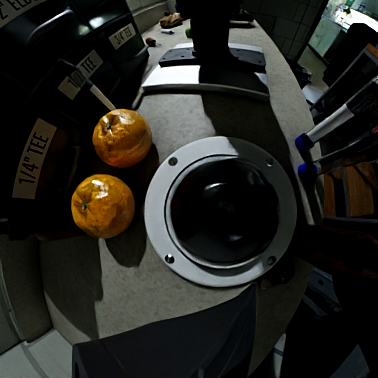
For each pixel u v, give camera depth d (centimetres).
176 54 14.1
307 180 9.2
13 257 9.5
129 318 10.1
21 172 6.0
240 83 11.6
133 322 9.8
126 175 13.5
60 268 13.7
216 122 12.6
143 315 9.9
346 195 38.8
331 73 41.8
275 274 7.7
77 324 10.9
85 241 13.2
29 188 7.0
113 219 8.2
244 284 9.1
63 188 10.7
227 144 10.1
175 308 9.6
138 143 9.7
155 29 28.2
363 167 34.5
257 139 11.4
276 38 57.2
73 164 10.7
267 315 7.5
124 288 11.0
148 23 28.2
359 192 33.9
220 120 12.6
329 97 87.1
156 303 10.1
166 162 10.8
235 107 12.6
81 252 13.1
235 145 9.9
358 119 68.7
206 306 9.2
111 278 11.6
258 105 12.1
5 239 8.6
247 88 11.3
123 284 11.2
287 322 6.6
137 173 13.2
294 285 7.7
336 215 52.2
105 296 11.2
